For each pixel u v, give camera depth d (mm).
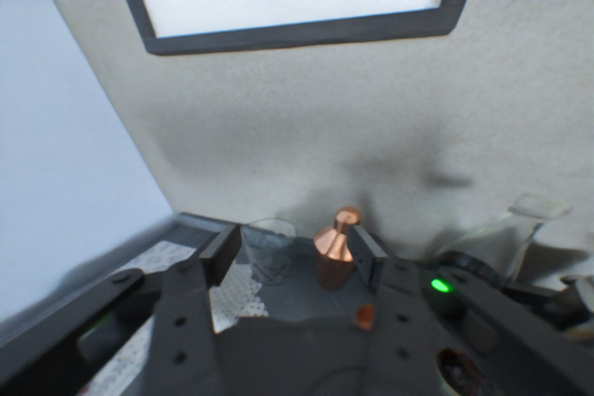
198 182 413
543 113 184
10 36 237
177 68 268
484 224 273
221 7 201
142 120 350
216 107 287
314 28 182
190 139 343
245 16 199
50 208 304
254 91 255
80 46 293
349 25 173
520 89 179
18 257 285
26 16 244
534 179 220
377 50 192
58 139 295
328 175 302
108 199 376
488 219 267
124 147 380
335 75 216
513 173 223
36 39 255
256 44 205
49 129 284
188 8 210
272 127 280
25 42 248
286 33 190
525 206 179
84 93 309
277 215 402
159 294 64
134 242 445
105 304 52
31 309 311
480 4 156
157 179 454
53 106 282
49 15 260
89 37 279
